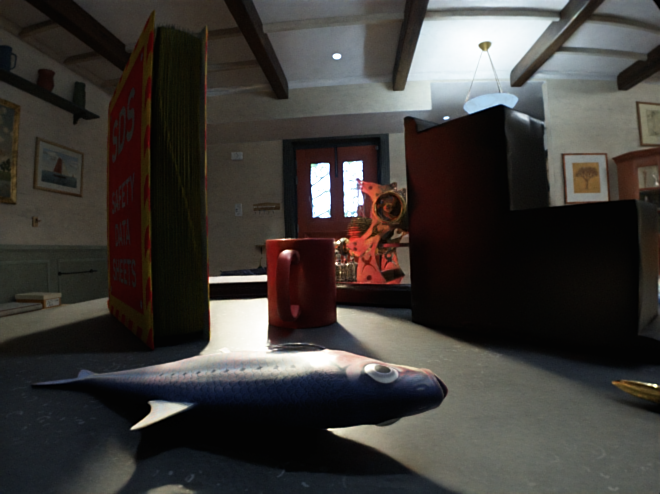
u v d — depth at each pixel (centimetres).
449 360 26.1
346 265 63.2
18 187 272.7
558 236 27.0
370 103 395.0
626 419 14.9
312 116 403.2
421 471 12.8
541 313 28.3
